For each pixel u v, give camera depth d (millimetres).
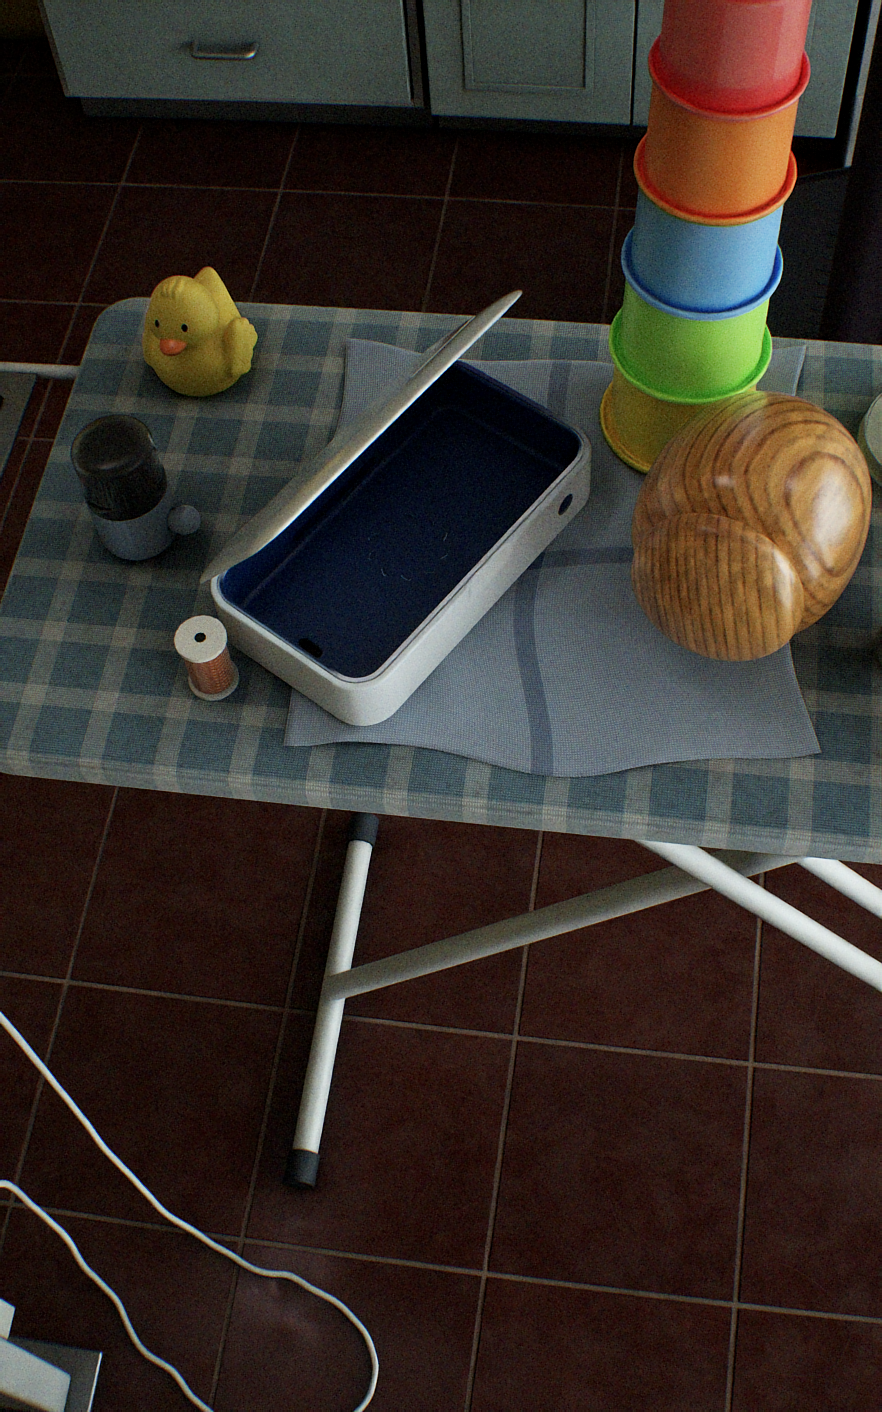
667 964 1775
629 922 1803
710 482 845
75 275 2364
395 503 994
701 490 848
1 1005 1801
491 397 998
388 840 1873
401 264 2328
